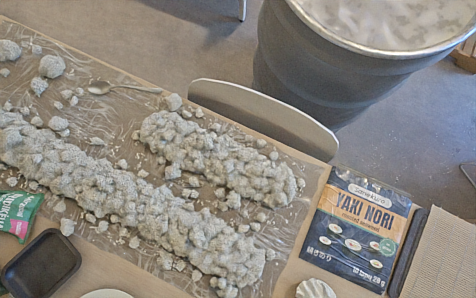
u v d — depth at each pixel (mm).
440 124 1509
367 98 887
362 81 753
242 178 621
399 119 1507
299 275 615
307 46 691
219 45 1563
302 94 915
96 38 1548
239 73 1532
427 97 1538
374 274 610
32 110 671
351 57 658
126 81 693
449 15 665
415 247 626
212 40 1567
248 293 604
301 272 616
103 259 609
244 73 1533
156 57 1536
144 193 609
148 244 618
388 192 647
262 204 643
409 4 668
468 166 1466
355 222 631
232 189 648
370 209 638
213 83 651
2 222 586
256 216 627
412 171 1451
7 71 681
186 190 629
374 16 658
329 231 626
